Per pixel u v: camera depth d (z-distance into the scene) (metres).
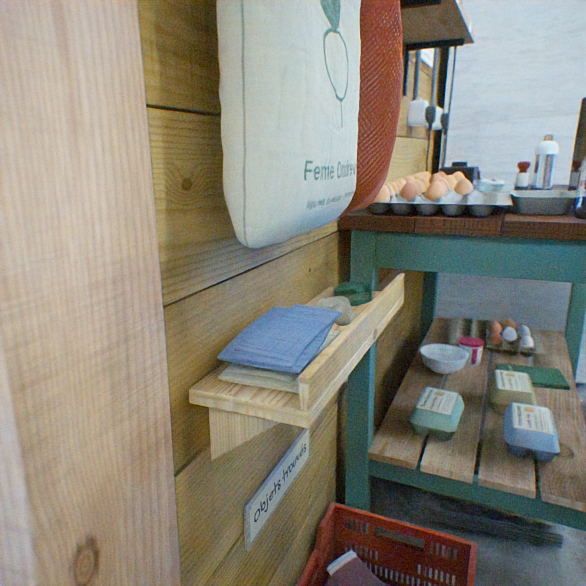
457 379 1.519
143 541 0.543
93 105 0.420
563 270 0.922
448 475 1.093
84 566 0.467
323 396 0.569
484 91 1.919
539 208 0.984
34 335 0.389
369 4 0.743
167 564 0.589
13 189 0.362
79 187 0.414
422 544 1.255
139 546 0.537
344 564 1.065
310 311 0.713
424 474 1.129
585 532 1.306
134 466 0.515
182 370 0.578
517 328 1.882
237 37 0.460
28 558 0.416
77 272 0.421
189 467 0.610
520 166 1.534
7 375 0.374
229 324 0.667
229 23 0.462
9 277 0.365
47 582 0.430
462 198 1.083
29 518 0.406
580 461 1.127
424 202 1.020
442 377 1.532
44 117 0.379
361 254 1.047
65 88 0.394
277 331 0.638
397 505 1.388
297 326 0.654
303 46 0.475
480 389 1.456
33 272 0.383
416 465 1.137
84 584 0.470
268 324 0.661
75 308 0.423
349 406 1.146
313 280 0.946
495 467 1.102
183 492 0.604
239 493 0.742
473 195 1.072
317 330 0.645
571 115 1.833
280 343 0.606
